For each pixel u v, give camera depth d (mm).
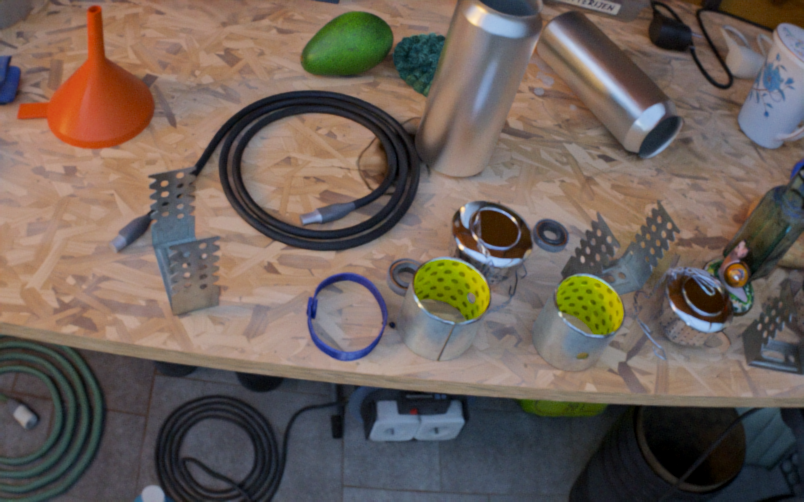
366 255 569
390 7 795
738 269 585
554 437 1594
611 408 1672
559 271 600
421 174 637
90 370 1453
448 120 593
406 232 592
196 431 1428
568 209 649
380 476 1455
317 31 739
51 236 515
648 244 586
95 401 1397
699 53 893
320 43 664
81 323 476
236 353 491
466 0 534
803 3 984
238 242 551
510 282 582
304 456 1448
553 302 517
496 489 1486
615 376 544
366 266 562
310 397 1538
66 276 497
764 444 1513
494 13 521
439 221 607
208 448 1411
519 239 550
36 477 1271
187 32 699
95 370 1456
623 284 603
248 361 492
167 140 601
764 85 747
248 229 561
